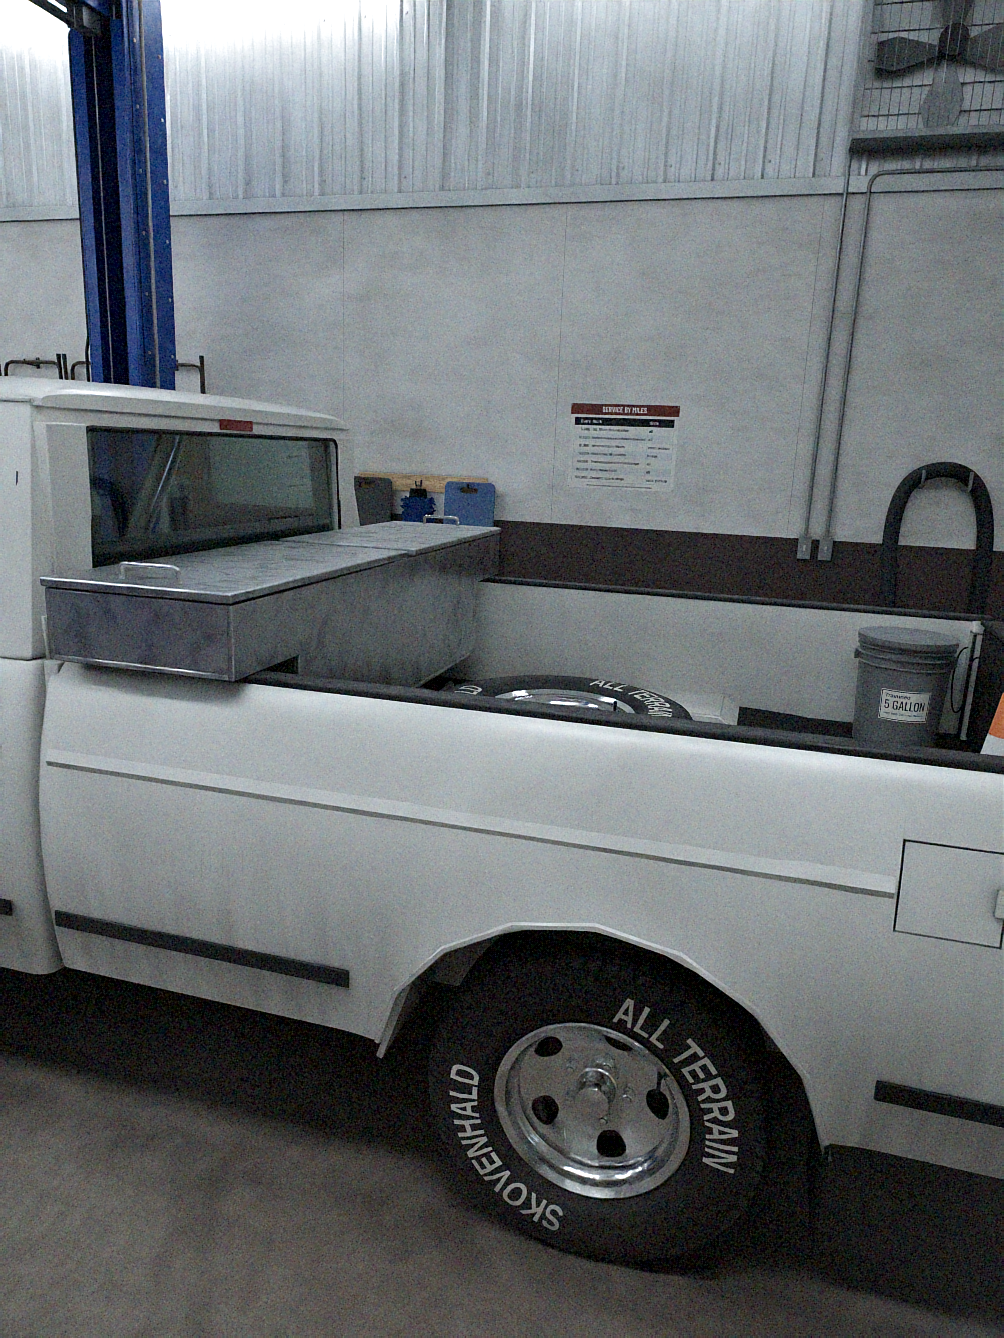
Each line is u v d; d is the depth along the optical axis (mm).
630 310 4521
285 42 4714
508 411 4798
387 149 4685
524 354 4712
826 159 4146
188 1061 2543
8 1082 2432
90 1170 2153
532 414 4766
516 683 2675
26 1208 2040
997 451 4204
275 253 4971
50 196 5277
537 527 4888
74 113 4208
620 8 4248
